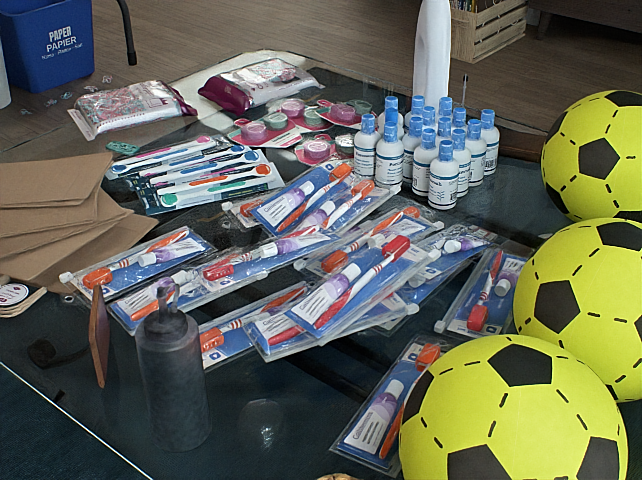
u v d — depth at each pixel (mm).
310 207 1278
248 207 1276
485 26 2872
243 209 1286
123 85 2792
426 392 743
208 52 3024
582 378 720
